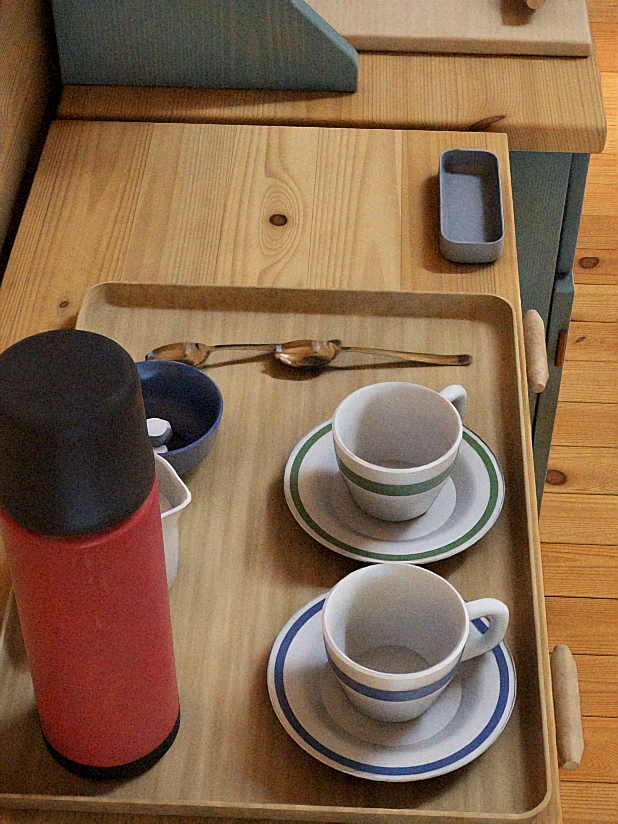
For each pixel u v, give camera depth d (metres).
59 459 0.659
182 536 0.955
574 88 1.342
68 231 1.189
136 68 1.326
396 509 0.939
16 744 0.844
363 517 0.961
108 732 0.795
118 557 0.709
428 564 0.940
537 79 1.353
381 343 1.089
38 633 0.749
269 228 1.193
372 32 1.375
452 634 0.847
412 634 0.875
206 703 0.864
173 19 1.292
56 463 0.661
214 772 0.832
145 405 1.017
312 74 1.323
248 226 1.195
